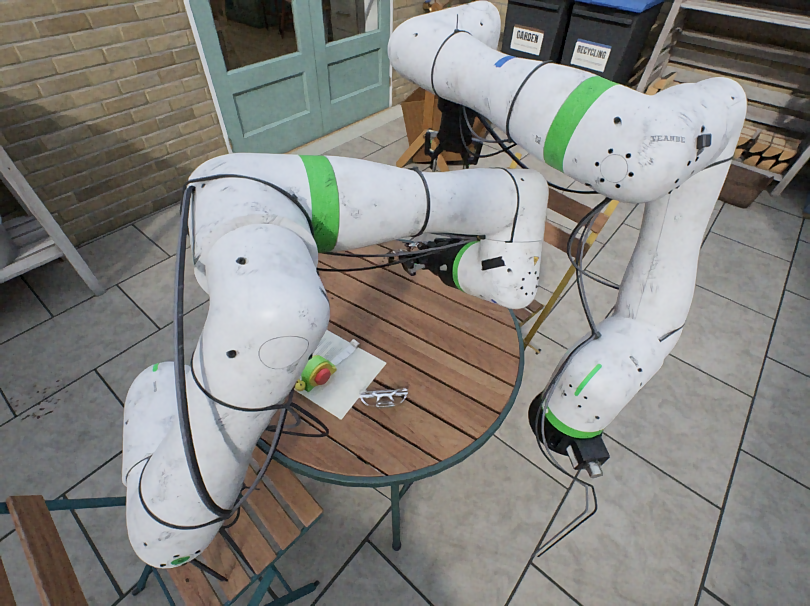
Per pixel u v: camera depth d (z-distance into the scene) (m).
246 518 0.999
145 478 0.488
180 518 0.479
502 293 0.681
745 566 1.359
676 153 0.468
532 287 0.683
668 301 0.732
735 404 1.775
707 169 0.602
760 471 1.578
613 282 2.281
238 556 1.337
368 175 0.508
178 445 0.438
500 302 0.696
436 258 0.827
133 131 2.287
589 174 0.532
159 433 0.595
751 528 1.439
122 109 2.195
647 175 0.480
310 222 0.461
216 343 0.352
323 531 1.393
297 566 1.322
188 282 2.183
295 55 2.816
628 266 0.776
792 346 2.004
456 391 0.946
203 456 0.431
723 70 3.089
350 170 0.499
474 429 0.883
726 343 2.004
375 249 1.283
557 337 2.000
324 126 3.321
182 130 2.485
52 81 1.926
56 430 1.608
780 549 1.396
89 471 1.506
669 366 1.903
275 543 1.365
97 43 1.982
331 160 0.500
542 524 1.428
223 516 0.486
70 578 0.743
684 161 0.474
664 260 0.702
